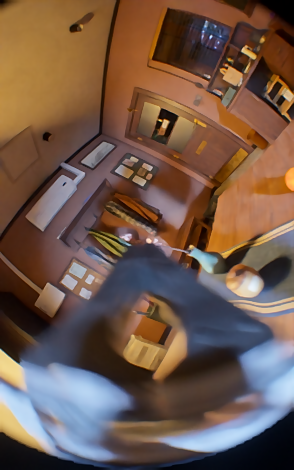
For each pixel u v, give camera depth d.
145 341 1.364
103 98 2.208
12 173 1.488
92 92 1.915
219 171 2.426
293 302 0.142
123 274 0.070
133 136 2.728
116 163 2.660
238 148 1.888
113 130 2.795
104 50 1.338
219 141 2.000
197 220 1.998
